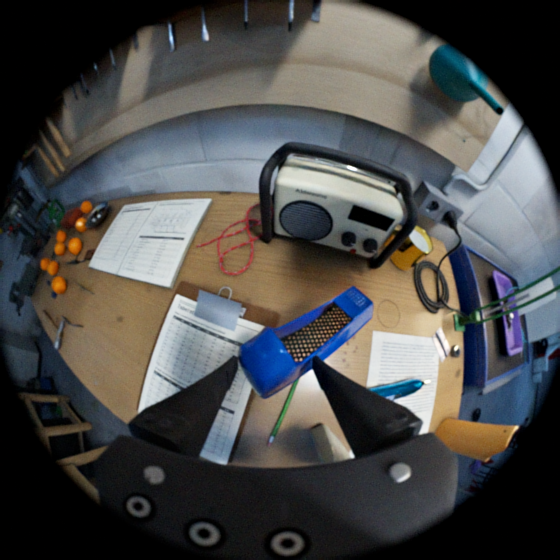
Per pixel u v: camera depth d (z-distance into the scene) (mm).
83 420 564
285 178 245
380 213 240
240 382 258
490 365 197
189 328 293
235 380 259
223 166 388
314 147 212
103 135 192
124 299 311
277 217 319
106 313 291
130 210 427
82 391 722
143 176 407
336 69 123
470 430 109
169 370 255
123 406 205
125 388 225
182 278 340
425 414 217
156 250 355
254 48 98
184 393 62
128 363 251
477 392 811
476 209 265
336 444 163
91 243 387
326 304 163
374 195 240
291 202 275
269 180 237
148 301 314
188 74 129
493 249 332
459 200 278
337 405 72
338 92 162
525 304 103
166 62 88
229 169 396
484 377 185
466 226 333
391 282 351
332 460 122
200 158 362
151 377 244
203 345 282
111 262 339
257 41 85
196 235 389
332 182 246
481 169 167
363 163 208
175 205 423
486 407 678
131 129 212
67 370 757
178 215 404
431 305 321
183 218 398
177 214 406
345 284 345
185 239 368
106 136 200
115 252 353
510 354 163
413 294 340
